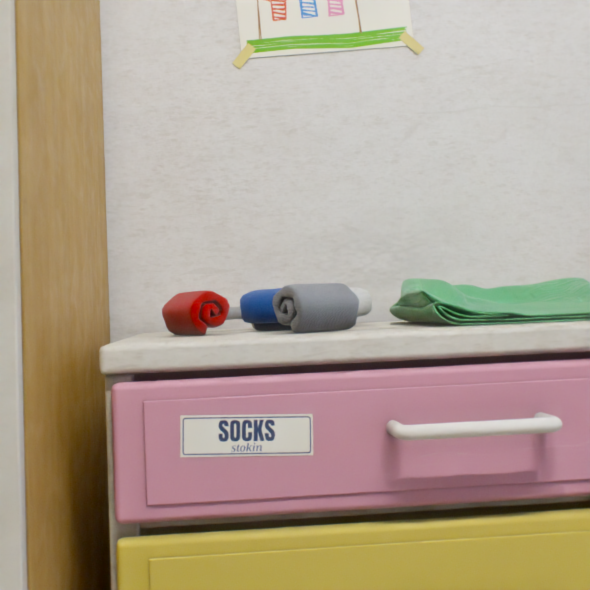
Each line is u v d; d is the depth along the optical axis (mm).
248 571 675
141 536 685
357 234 1181
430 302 816
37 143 672
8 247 583
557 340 718
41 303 661
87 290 928
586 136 1214
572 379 706
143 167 1172
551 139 1210
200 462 681
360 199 1186
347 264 1176
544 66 1220
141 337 898
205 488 679
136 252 1160
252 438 685
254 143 1184
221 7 1200
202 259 1164
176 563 672
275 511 684
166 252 1162
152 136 1176
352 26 1207
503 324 775
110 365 694
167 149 1176
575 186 1206
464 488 694
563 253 1196
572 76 1221
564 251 1196
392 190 1190
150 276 1158
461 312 791
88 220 961
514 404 700
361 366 1121
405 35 1210
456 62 1213
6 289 580
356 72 1203
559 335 719
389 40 1208
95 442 942
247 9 1200
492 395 700
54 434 694
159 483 677
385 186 1189
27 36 649
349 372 702
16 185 596
